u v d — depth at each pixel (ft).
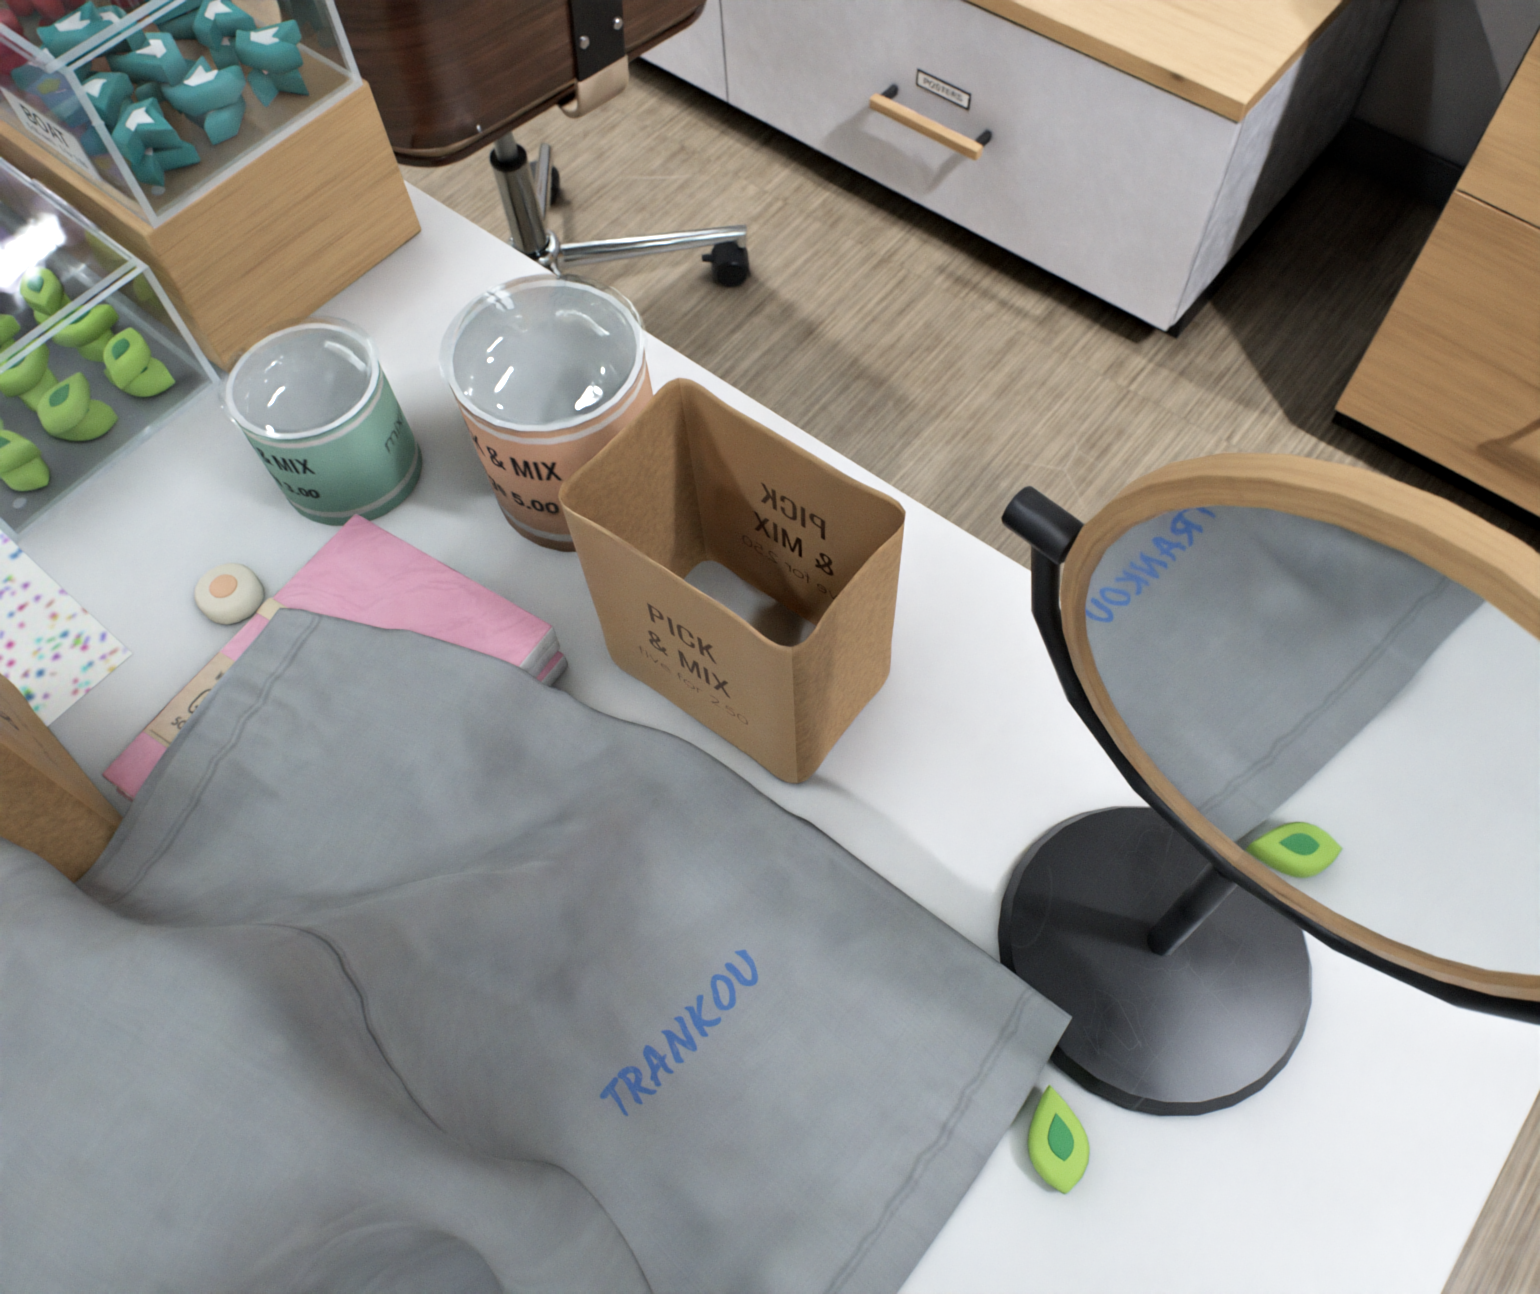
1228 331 6.033
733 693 1.622
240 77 1.946
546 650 1.789
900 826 1.727
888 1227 1.469
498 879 1.422
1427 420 5.105
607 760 1.780
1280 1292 1.430
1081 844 1.664
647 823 1.716
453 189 6.659
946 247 6.369
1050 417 5.790
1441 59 5.912
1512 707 0.846
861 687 1.745
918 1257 1.452
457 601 1.794
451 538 1.993
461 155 4.133
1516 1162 4.126
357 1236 1.134
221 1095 1.015
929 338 6.058
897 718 1.813
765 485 1.666
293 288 2.180
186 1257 0.963
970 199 5.935
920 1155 1.508
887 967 1.622
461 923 1.345
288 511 2.026
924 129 5.598
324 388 2.034
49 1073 1.026
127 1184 0.981
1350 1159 1.501
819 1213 1.477
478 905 1.372
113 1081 1.022
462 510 2.021
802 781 1.748
